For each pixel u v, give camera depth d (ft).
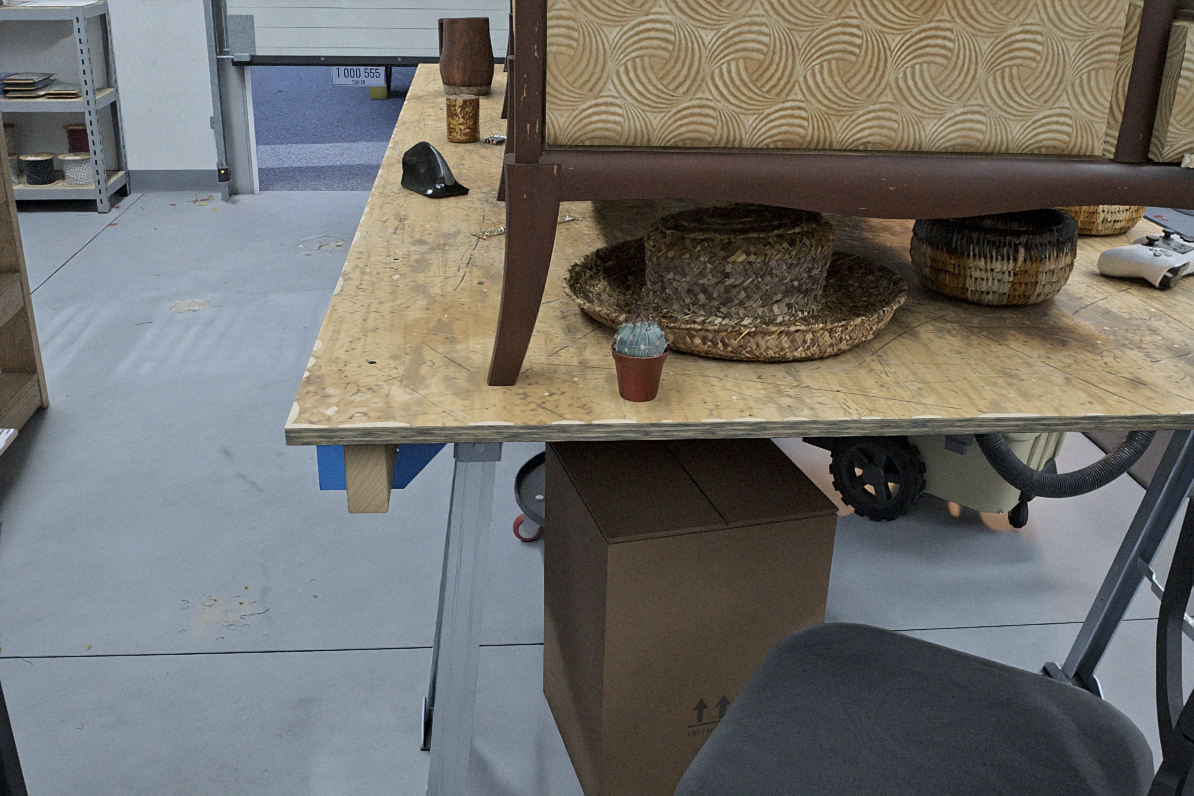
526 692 5.923
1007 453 6.843
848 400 3.547
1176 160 3.399
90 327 10.685
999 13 3.204
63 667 5.976
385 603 6.635
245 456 8.314
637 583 4.585
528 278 3.419
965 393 3.625
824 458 8.551
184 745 5.459
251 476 8.031
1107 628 5.737
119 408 9.022
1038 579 7.057
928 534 7.542
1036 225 4.719
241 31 14.580
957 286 4.415
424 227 5.272
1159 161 3.365
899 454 7.393
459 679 4.032
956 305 4.441
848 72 3.251
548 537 5.478
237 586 6.747
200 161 15.445
